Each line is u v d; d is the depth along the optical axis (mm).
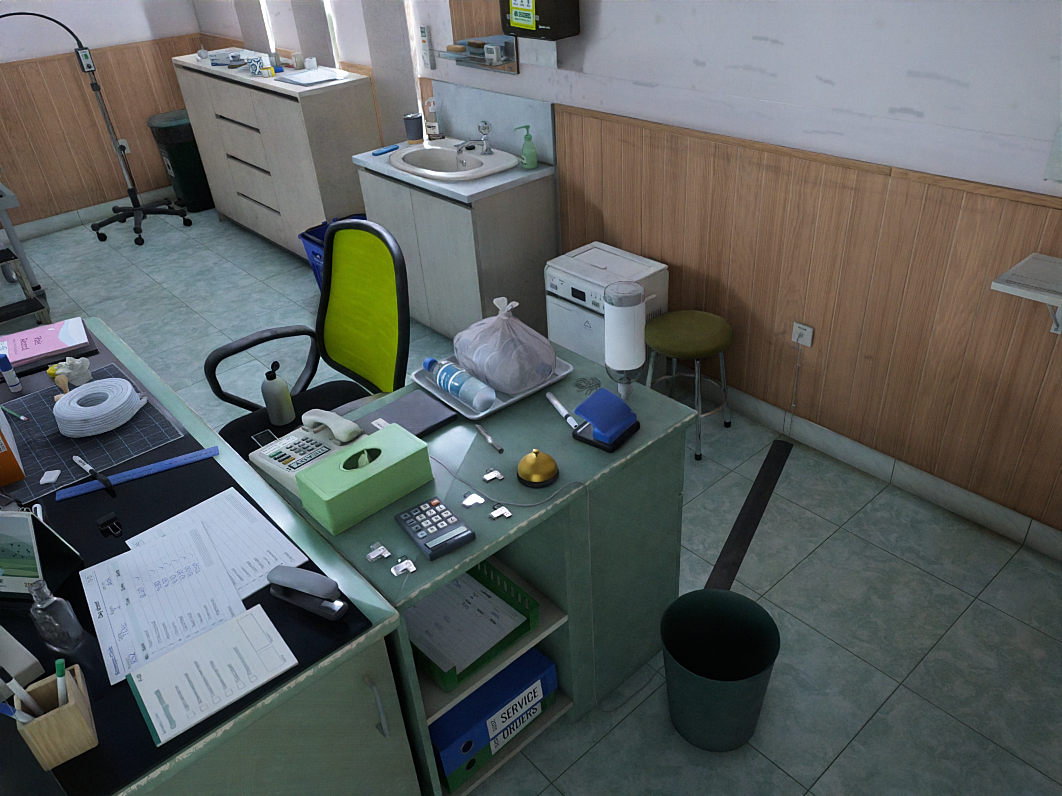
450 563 1419
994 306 2149
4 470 1655
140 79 5233
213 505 1563
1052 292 1831
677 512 1909
